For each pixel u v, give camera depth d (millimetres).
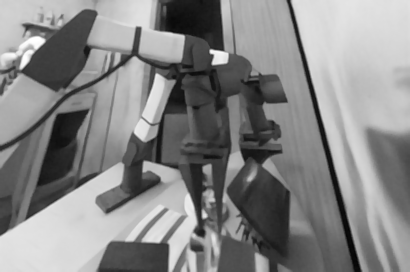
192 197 263
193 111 321
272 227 282
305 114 719
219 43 4128
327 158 790
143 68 1959
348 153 397
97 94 2180
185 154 291
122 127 1812
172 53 334
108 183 545
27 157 1419
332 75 395
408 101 92
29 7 2199
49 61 251
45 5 2358
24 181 1484
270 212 293
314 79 683
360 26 212
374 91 211
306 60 809
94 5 3004
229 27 1600
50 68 248
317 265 283
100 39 299
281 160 705
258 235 299
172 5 4272
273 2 951
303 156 678
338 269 548
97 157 1833
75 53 266
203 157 275
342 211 672
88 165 1854
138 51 320
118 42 313
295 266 280
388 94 182
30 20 2184
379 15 169
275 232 280
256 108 437
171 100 4196
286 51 836
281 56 838
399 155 80
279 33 880
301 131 706
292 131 720
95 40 294
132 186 498
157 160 2379
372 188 289
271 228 281
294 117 733
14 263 313
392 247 256
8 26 1995
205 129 305
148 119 551
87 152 1925
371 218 328
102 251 294
